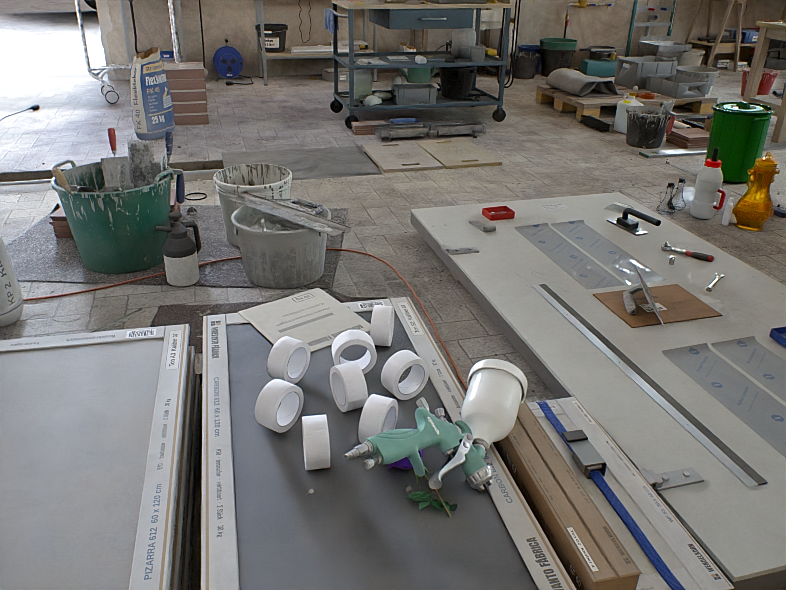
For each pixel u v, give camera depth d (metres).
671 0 7.767
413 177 3.997
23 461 1.413
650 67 5.739
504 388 1.446
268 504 1.314
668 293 2.376
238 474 1.387
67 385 1.656
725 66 7.944
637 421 1.736
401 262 2.922
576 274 2.512
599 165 4.273
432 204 3.584
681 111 5.737
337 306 2.020
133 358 1.768
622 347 2.059
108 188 2.579
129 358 1.767
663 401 1.809
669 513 1.413
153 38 6.564
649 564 1.300
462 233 2.866
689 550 1.327
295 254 2.605
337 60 5.167
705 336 2.123
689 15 7.905
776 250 3.098
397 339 1.872
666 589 1.245
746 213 3.280
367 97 5.075
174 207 3.239
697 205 3.412
